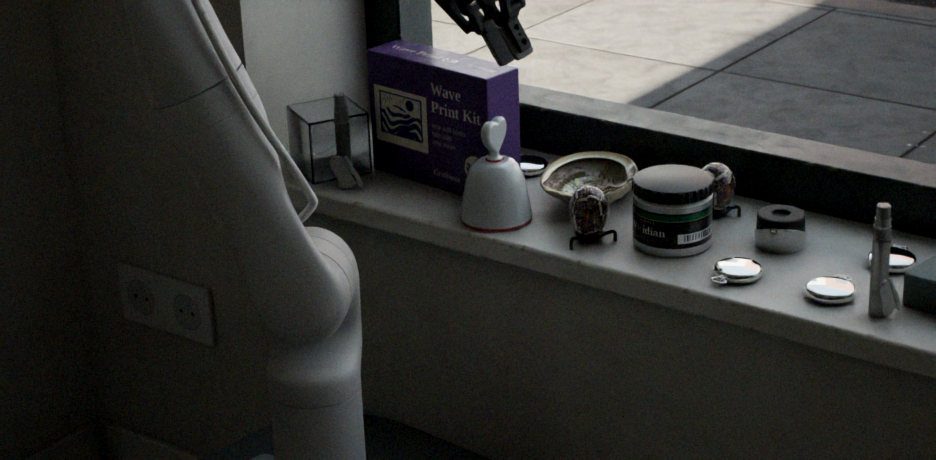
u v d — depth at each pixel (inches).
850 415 68.36
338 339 68.60
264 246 64.43
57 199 93.07
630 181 78.60
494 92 76.94
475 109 77.36
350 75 88.80
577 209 73.54
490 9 68.85
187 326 90.96
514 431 79.69
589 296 74.37
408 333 81.75
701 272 71.16
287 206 64.30
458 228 76.31
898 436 67.35
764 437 71.24
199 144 63.11
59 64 90.80
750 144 78.19
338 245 67.28
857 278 70.12
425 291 80.17
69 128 92.06
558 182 79.04
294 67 85.24
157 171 88.88
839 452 69.25
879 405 67.40
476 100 77.14
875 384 67.20
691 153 79.42
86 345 96.97
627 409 75.17
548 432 78.43
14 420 93.84
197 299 89.75
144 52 62.00
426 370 81.84
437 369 81.37
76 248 94.88
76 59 89.83
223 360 90.68
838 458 69.37
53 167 92.38
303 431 67.86
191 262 89.63
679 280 70.52
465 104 77.69
